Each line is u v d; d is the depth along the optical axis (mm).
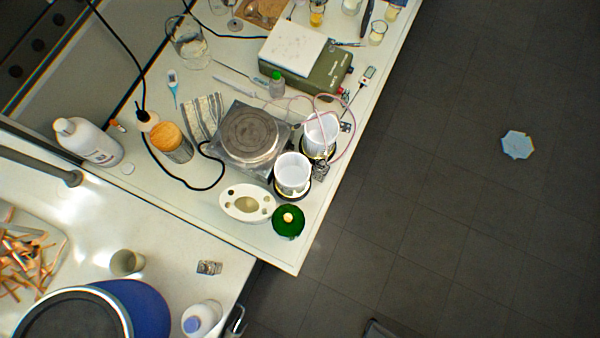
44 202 954
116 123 950
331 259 1780
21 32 668
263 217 857
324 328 1682
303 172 929
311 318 1695
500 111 2041
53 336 631
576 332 1683
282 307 1709
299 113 1032
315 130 966
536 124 2017
